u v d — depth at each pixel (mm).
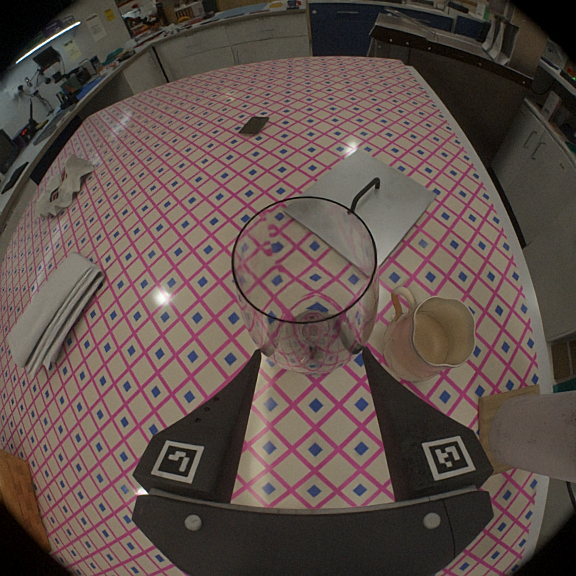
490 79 735
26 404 304
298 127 476
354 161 408
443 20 1103
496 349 275
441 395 266
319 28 1401
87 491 243
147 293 362
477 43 792
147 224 417
